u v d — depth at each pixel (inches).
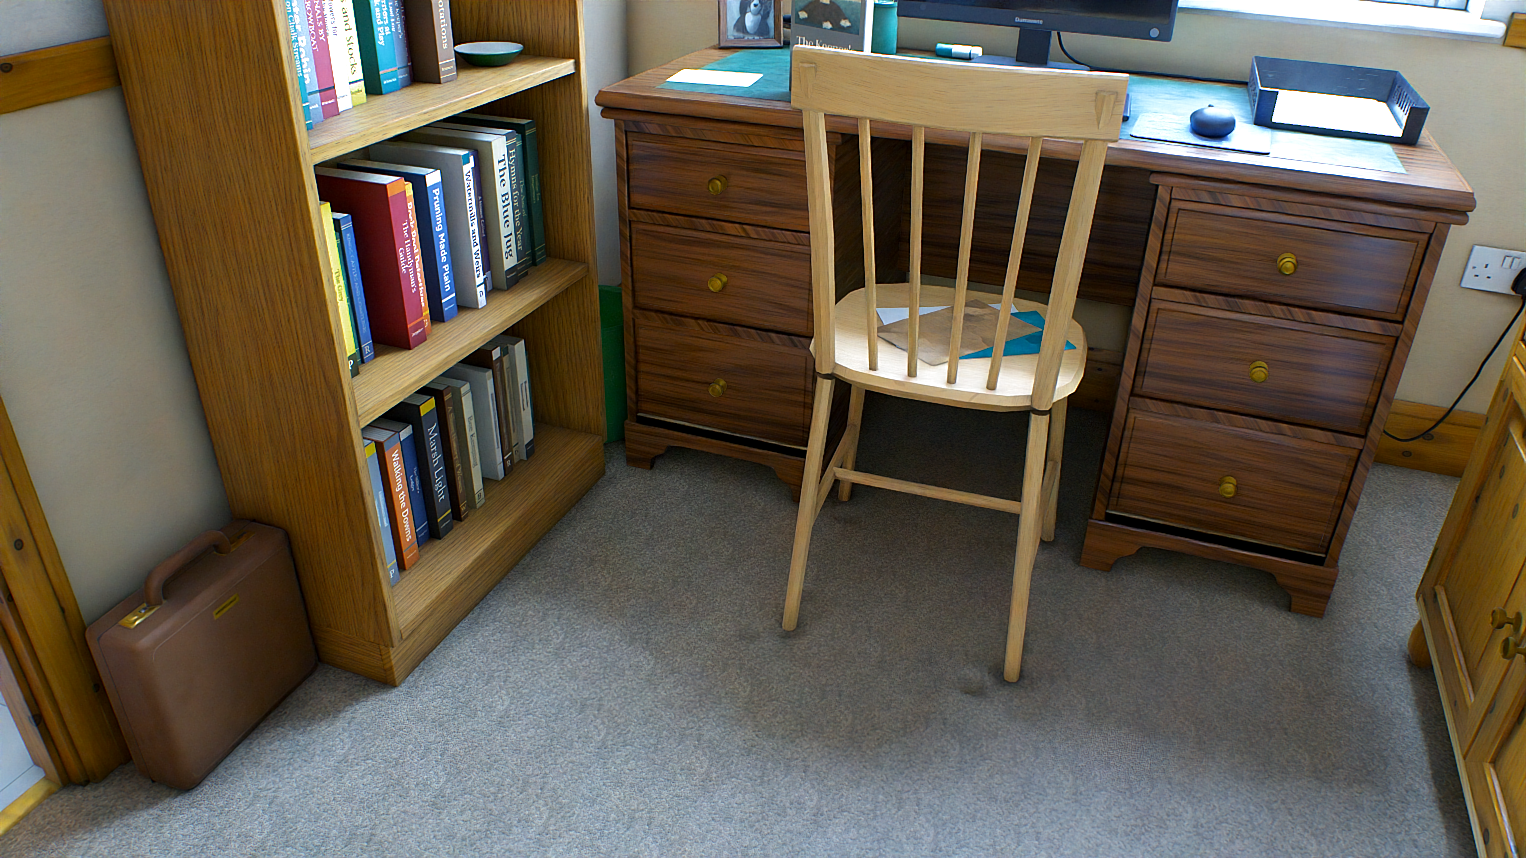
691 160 70.81
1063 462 86.75
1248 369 64.15
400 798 54.97
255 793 54.85
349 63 54.13
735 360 76.77
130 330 52.45
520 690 62.28
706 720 60.60
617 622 67.91
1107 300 85.80
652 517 78.38
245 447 57.02
